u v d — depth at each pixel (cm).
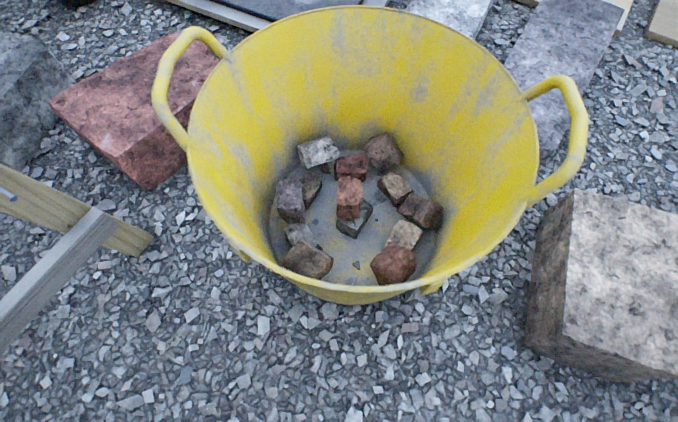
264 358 57.6
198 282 63.0
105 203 68.7
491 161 49.5
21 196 41.5
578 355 52.0
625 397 55.3
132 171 64.2
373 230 66.6
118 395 55.4
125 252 61.3
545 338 52.4
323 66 57.3
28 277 46.4
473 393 55.4
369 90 61.7
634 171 72.6
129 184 71.4
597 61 75.3
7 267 63.3
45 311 60.5
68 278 50.5
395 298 61.9
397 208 68.6
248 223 54.0
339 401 55.0
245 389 55.7
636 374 50.7
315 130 67.6
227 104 49.0
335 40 54.2
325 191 70.2
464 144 55.7
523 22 92.1
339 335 59.3
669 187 71.3
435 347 58.4
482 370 56.8
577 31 79.0
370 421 53.6
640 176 72.3
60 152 74.8
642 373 49.6
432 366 57.2
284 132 63.3
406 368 57.1
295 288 62.5
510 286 62.8
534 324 56.7
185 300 61.6
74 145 75.6
